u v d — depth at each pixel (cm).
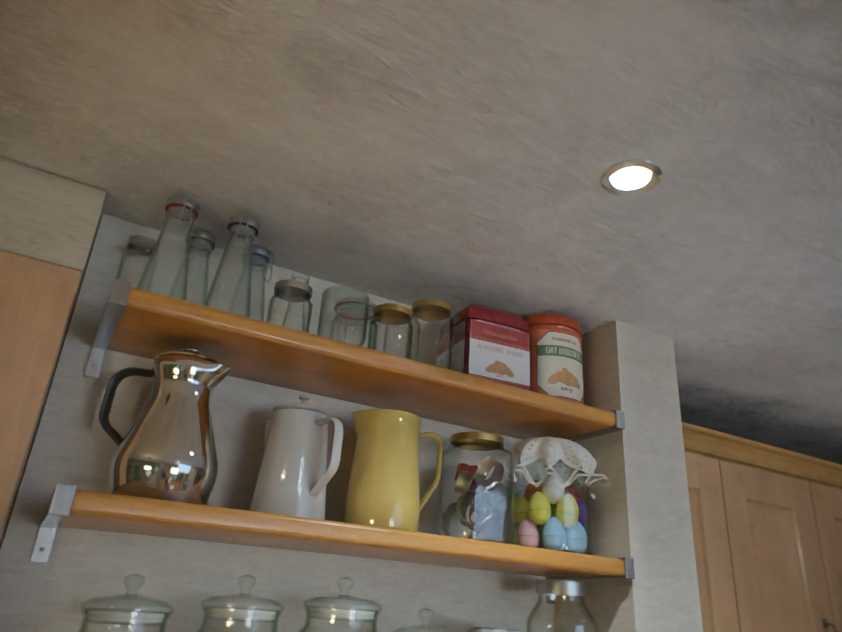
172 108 89.6
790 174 94.2
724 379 172.0
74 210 105.1
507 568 121.9
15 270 97.7
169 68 82.9
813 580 185.7
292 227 115.9
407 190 103.5
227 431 114.6
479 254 120.4
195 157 99.2
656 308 136.2
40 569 95.2
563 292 132.2
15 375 93.4
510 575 134.0
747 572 173.3
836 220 103.8
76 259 102.9
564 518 123.9
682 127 86.7
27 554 95.0
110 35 78.7
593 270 123.2
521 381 127.0
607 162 94.1
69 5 75.1
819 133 86.3
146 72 83.8
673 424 141.1
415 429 115.3
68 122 93.8
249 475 114.1
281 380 118.2
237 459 113.9
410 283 132.9
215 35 77.5
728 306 133.4
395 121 89.0
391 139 92.5
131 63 82.6
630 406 136.2
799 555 187.2
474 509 118.3
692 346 153.3
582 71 78.9
